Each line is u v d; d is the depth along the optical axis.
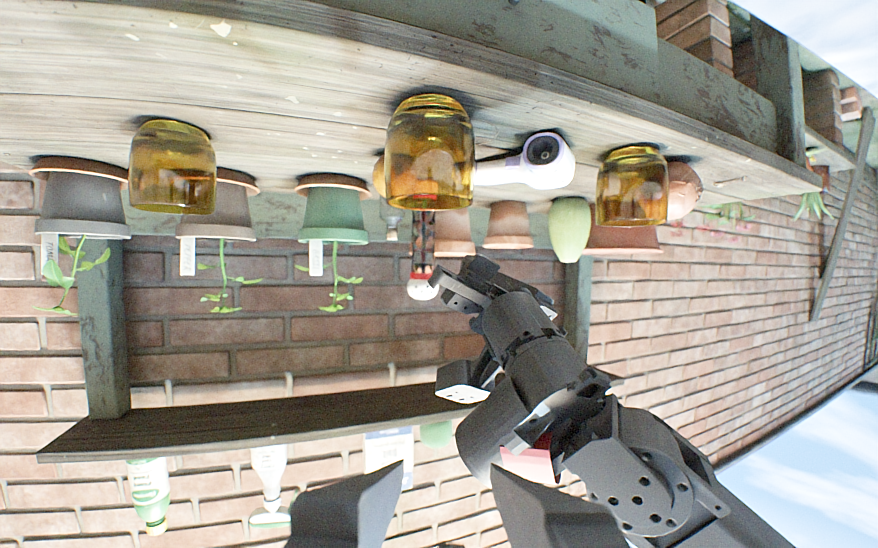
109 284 0.527
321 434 0.555
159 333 0.613
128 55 0.181
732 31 1.060
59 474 0.552
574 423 0.218
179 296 0.624
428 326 0.816
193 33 0.168
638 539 0.171
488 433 0.221
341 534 0.113
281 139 0.337
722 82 0.394
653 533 0.165
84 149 0.341
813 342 1.767
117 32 0.159
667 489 0.158
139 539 0.604
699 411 1.278
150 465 0.494
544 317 0.251
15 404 0.517
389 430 0.632
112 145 0.335
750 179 0.425
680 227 1.168
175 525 0.634
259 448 0.554
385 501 0.146
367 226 0.681
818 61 1.129
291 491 0.716
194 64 0.198
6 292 0.510
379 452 0.627
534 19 0.256
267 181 0.521
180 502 0.636
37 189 0.527
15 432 0.519
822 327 1.832
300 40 0.180
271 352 0.690
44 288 0.535
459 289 0.270
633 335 1.088
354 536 0.113
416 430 0.818
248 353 0.674
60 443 0.435
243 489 0.678
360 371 0.760
